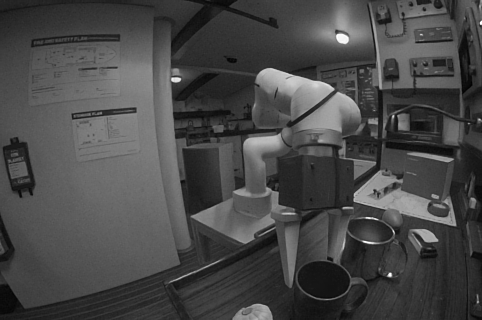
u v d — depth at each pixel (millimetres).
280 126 514
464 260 247
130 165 1114
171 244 1354
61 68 737
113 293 1007
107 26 855
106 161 1011
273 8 1163
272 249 446
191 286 330
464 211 388
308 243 456
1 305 429
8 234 582
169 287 295
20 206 654
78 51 780
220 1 988
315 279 273
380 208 584
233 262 405
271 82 367
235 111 4821
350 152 2325
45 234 762
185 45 1853
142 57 1049
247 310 229
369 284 289
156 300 1020
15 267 588
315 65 2825
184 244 1603
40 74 658
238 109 4708
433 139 673
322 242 453
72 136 857
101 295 961
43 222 757
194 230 704
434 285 229
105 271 1028
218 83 3803
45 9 557
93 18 782
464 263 240
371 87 2100
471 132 416
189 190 2258
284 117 492
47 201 777
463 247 285
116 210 1076
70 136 849
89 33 796
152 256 1260
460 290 187
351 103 269
